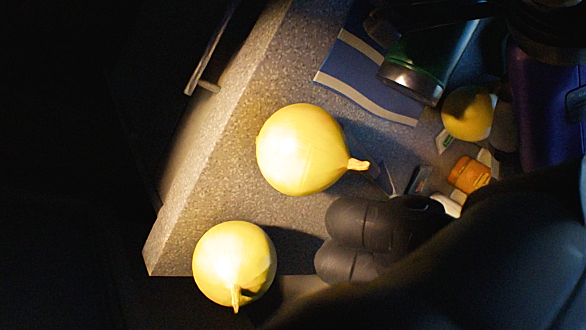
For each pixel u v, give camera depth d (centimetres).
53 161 102.3
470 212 6.0
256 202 37.1
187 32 53.5
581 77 22.4
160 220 34.2
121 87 74.7
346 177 44.9
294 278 98.5
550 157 28.5
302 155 26.7
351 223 13.9
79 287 89.1
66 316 78.2
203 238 32.0
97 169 112.9
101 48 95.5
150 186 47.9
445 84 33.6
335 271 15.8
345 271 15.6
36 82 88.7
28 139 94.3
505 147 32.5
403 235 12.8
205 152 31.0
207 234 32.1
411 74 32.2
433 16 23.6
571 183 5.4
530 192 5.9
